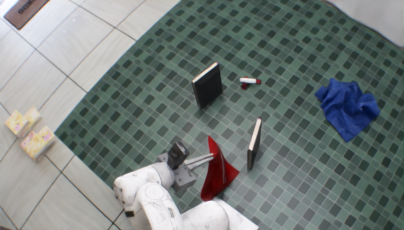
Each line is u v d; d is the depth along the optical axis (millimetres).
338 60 1366
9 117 2039
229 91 1318
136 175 812
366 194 1200
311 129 1273
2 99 2148
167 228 706
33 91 2159
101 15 2352
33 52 2270
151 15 2335
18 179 1963
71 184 1957
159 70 1349
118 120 1284
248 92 1317
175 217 728
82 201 1926
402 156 1243
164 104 1303
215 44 1386
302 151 1247
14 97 2150
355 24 1428
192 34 1403
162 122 1281
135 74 1345
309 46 1385
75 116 1292
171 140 1259
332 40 1397
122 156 1241
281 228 1166
